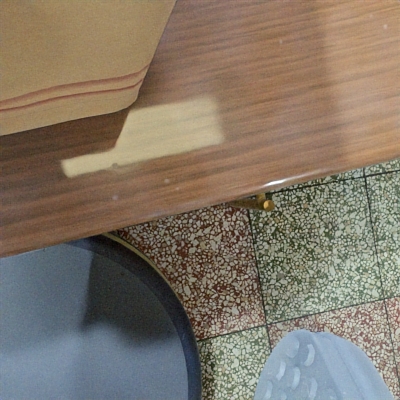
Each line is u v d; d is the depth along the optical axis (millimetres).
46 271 824
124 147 210
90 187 208
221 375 1155
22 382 820
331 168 232
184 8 215
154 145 213
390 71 236
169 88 214
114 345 849
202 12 216
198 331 1142
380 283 1236
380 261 1235
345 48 231
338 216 1210
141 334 858
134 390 858
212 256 1145
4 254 203
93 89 155
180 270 1130
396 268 1244
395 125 237
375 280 1233
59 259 827
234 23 220
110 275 845
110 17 93
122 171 210
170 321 869
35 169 203
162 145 214
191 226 1133
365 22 233
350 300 1220
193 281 1137
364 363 71
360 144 233
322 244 1203
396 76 236
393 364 1246
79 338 837
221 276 1151
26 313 819
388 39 235
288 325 1188
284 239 1182
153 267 942
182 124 215
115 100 181
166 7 98
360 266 1224
